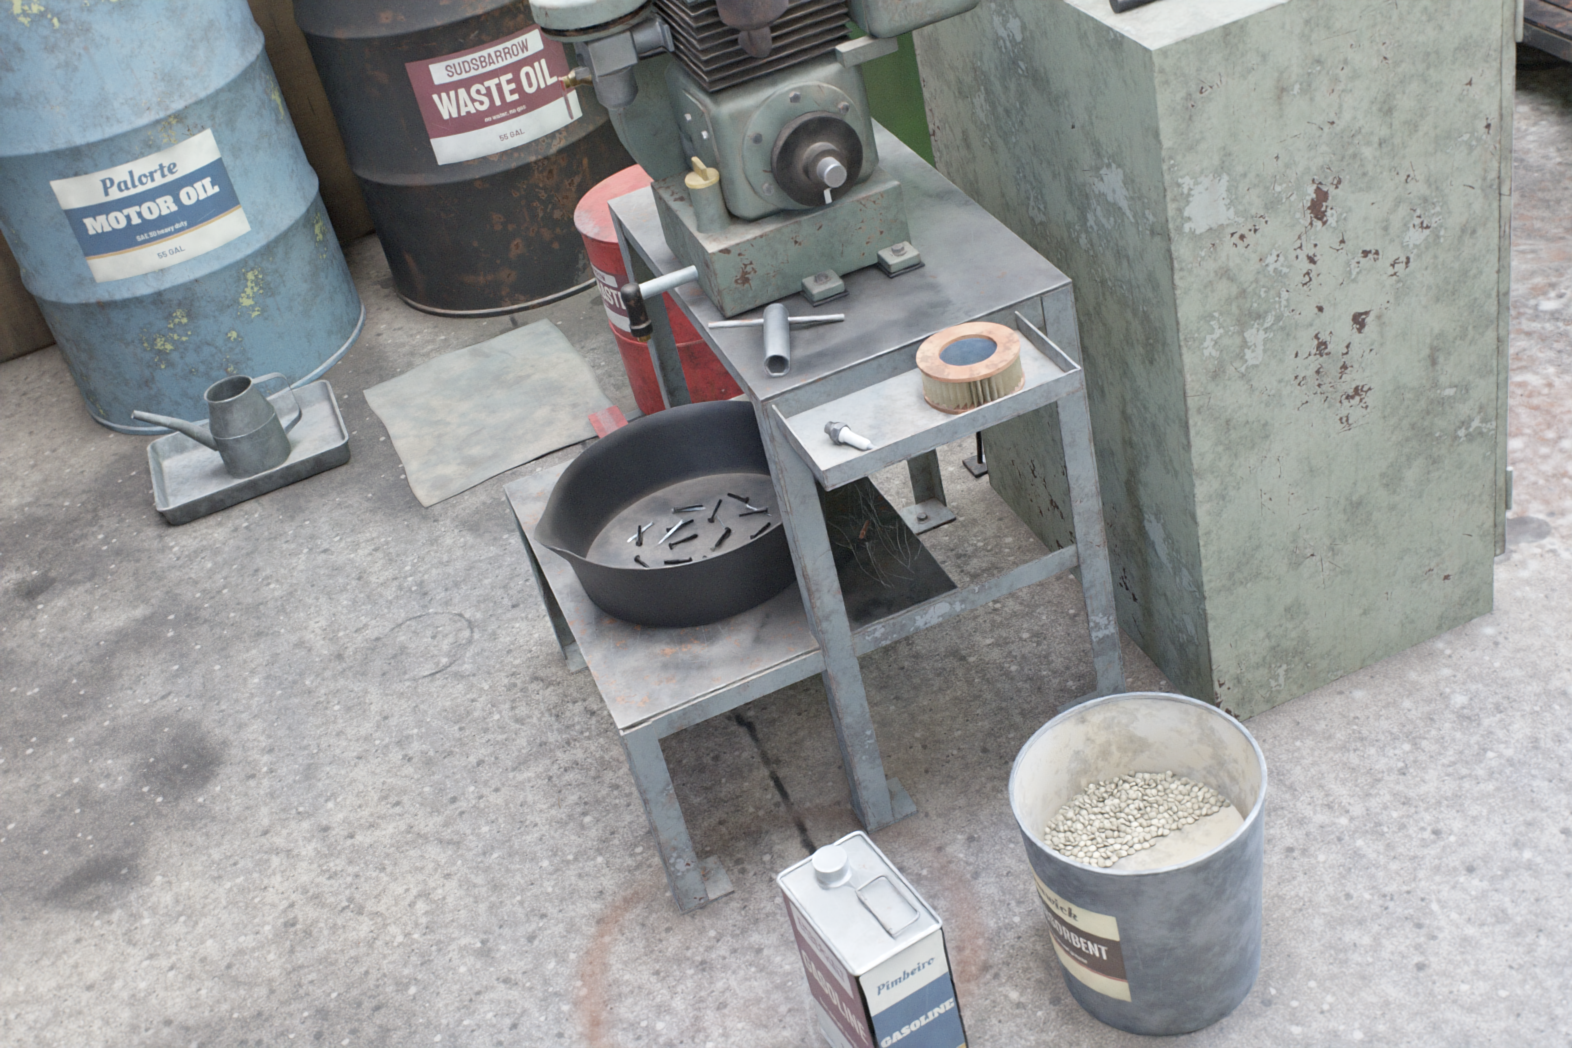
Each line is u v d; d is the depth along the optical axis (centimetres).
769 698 256.3
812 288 208.8
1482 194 206.7
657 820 217.9
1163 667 243.4
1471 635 238.3
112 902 249.8
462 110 342.1
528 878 237.4
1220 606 222.9
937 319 201.2
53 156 321.5
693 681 214.5
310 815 256.0
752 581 220.2
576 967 223.4
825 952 189.3
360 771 261.5
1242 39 185.8
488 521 307.0
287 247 349.4
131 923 245.7
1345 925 205.4
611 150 362.5
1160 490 222.1
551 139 350.8
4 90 315.4
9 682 297.3
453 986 225.0
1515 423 272.2
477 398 340.4
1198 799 201.0
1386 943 202.3
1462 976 196.9
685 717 212.6
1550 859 207.0
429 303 371.1
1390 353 213.1
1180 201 192.5
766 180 204.1
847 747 223.1
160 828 260.3
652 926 226.3
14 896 254.9
